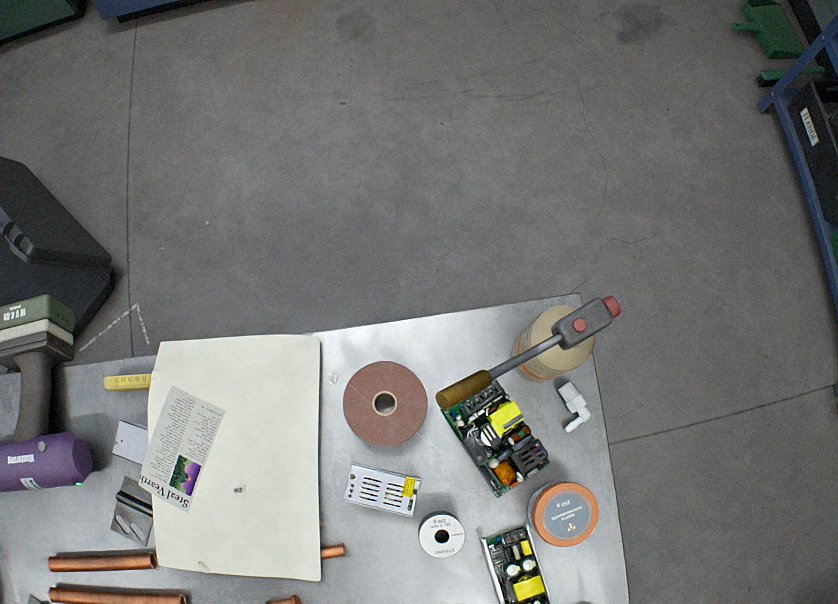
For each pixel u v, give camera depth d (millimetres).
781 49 1921
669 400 1642
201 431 727
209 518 714
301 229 1733
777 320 1697
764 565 1532
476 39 1883
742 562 1535
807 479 1589
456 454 771
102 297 1648
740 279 1724
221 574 728
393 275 1708
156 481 721
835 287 1607
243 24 1889
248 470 728
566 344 590
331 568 735
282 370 760
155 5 1782
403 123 1810
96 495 745
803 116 1652
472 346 801
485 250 1728
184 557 713
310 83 1838
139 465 757
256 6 1906
